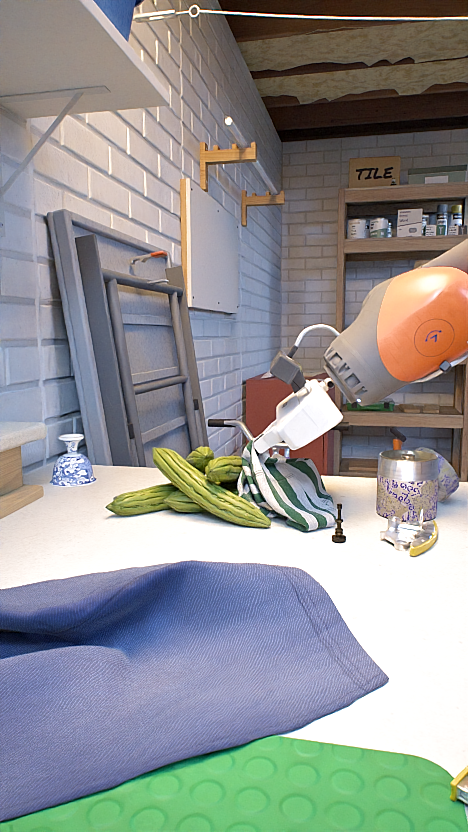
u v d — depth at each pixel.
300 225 4.052
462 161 3.783
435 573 0.598
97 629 0.452
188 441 1.696
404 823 0.290
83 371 1.144
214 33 2.267
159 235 1.740
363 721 0.370
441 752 0.342
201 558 0.641
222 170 2.452
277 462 0.816
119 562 0.631
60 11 0.692
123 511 0.779
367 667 0.422
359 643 0.445
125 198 1.481
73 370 1.242
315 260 4.063
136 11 1.529
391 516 0.721
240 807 0.300
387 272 3.973
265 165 3.416
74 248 1.123
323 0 2.590
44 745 0.341
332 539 0.690
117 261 1.347
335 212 3.991
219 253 2.288
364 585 0.570
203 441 1.687
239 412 2.890
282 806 0.301
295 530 0.731
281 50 2.814
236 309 2.609
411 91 3.291
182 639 0.449
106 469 1.068
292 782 0.317
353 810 0.298
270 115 3.864
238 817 0.294
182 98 1.915
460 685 0.408
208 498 0.751
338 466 3.741
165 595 0.457
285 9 2.628
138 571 0.579
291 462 0.829
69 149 1.206
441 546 0.674
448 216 3.849
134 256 1.452
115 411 1.169
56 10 0.690
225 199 2.497
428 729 0.362
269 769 0.326
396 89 3.306
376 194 3.473
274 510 0.754
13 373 1.031
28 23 0.718
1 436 0.786
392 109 3.703
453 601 0.536
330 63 2.994
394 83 3.148
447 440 4.041
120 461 1.182
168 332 1.635
